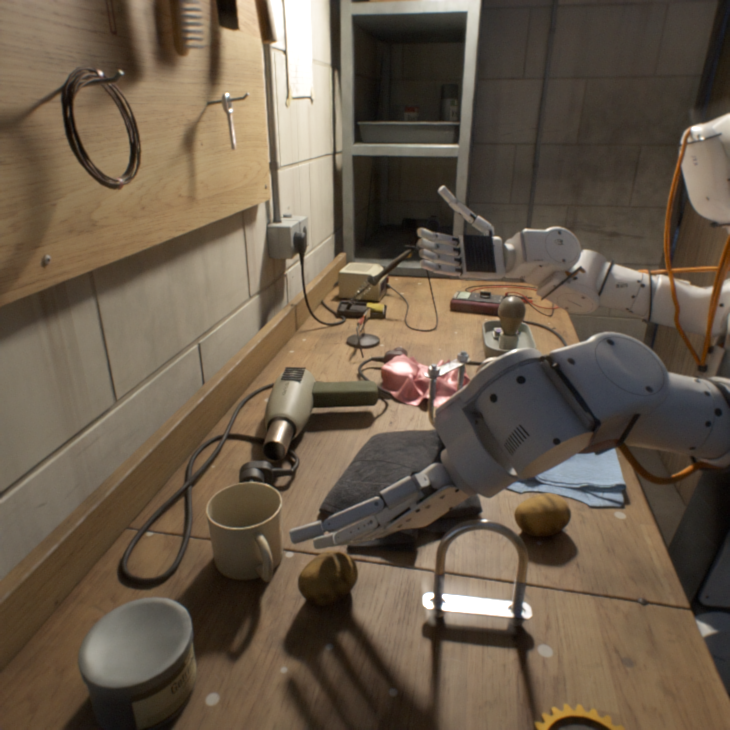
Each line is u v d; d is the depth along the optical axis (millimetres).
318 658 566
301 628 599
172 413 948
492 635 592
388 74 2389
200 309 1021
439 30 1975
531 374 505
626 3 2207
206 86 925
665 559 694
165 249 891
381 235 2411
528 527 709
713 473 1001
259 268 1286
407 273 1927
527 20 2286
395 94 2480
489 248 1044
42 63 585
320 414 1021
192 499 797
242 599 634
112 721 490
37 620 594
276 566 680
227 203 1035
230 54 1002
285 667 557
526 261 1012
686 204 2397
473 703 524
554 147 2444
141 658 495
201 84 909
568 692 535
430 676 549
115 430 796
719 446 540
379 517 556
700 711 520
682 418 525
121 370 802
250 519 721
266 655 569
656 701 528
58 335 671
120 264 781
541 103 2370
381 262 1977
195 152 906
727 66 2112
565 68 2324
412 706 521
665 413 522
